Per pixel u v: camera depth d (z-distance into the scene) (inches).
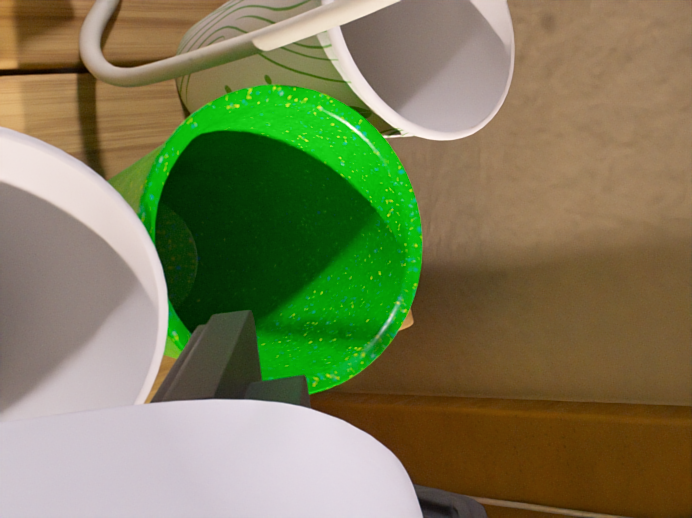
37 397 7.69
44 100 10.52
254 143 9.87
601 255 15.03
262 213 10.96
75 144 10.76
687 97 13.50
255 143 9.87
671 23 13.41
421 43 12.35
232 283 11.22
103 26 10.92
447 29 12.09
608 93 14.32
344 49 9.19
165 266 11.28
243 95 8.38
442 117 11.50
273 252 11.01
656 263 14.41
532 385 16.56
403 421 17.81
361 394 19.34
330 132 9.62
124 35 11.42
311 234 10.71
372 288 10.06
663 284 14.41
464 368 17.56
